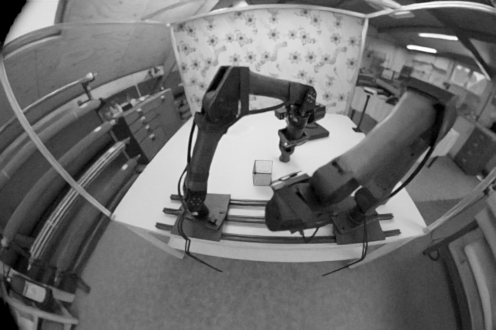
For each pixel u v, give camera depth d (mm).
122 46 1085
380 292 705
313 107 390
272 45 814
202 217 453
